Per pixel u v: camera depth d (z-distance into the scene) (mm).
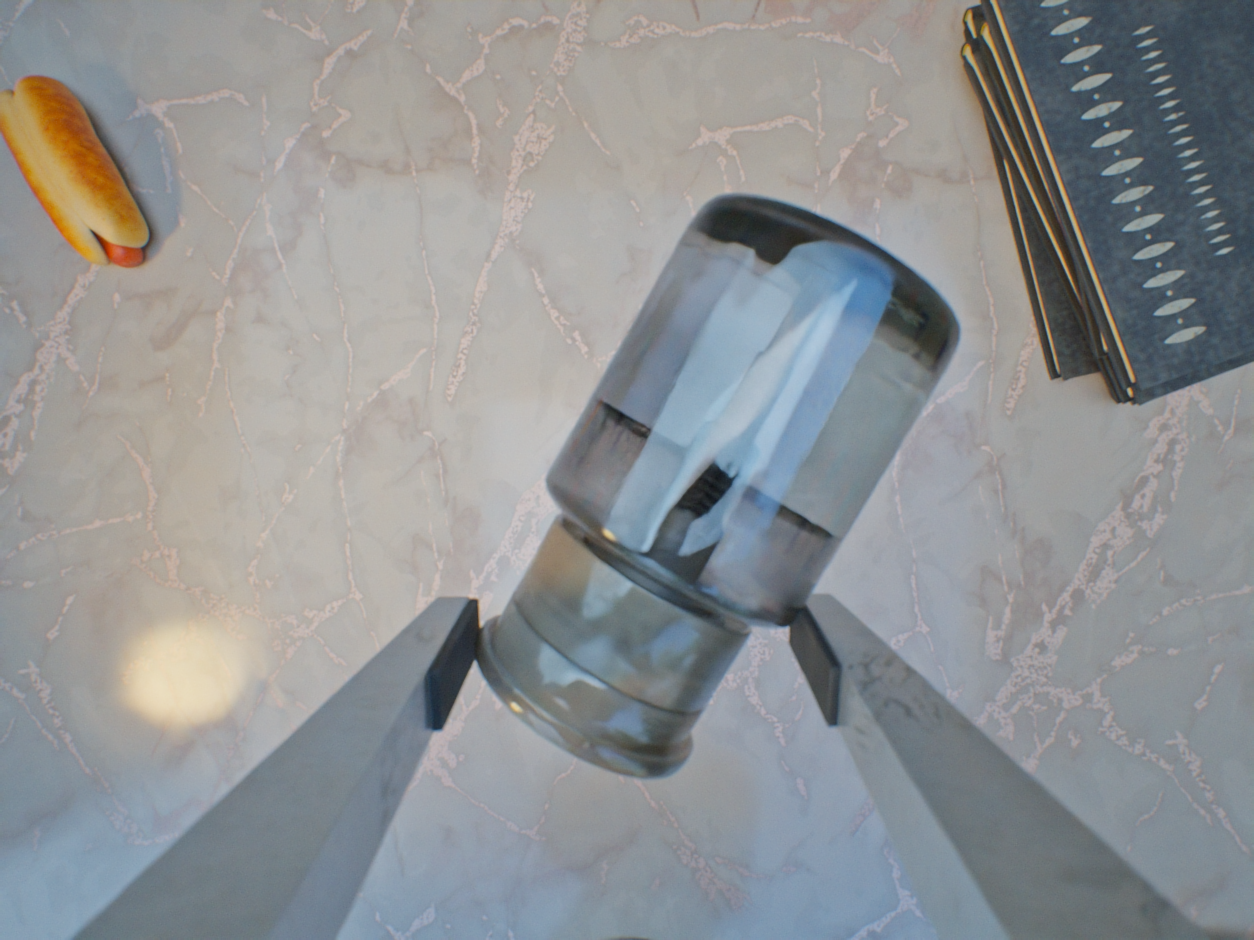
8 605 466
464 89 461
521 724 457
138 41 467
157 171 466
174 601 464
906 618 452
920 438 452
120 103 467
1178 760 447
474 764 458
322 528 462
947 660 451
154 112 466
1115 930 69
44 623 466
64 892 464
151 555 464
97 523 465
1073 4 378
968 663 450
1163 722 447
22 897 465
